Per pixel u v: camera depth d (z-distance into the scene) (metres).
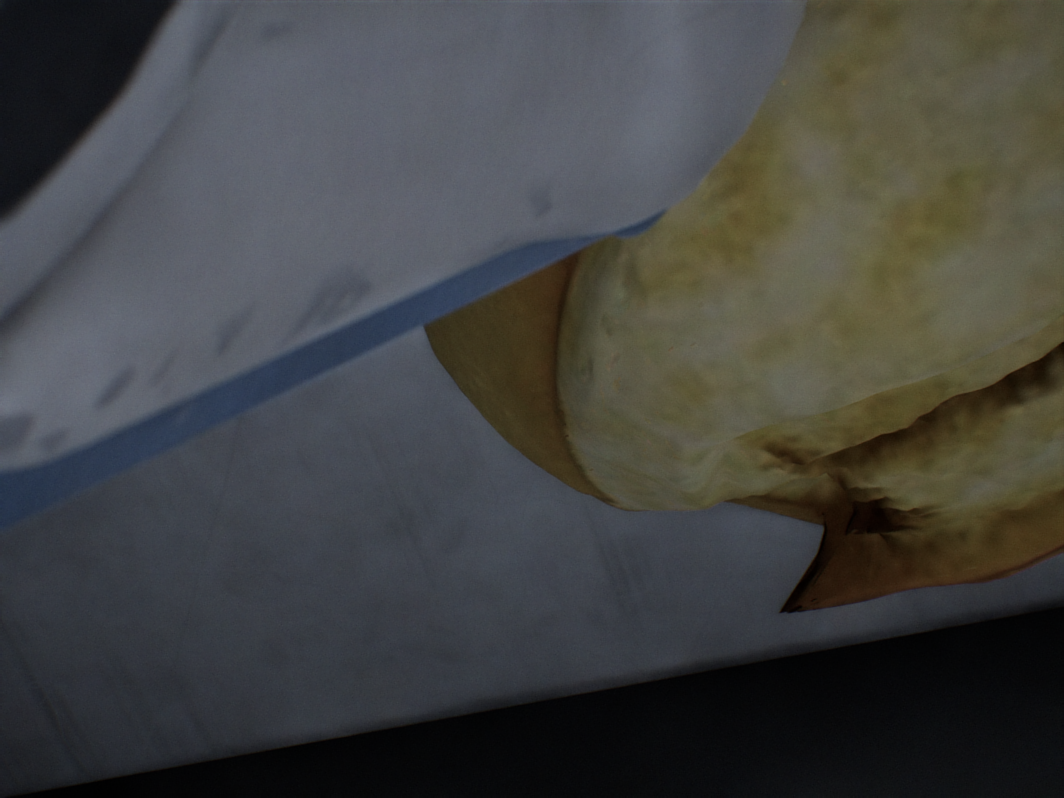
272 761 0.345
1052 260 0.186
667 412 0.202
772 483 0.213
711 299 0.193
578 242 0.061
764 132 0.186
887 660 0.326
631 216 0.058
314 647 0.294
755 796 0.314
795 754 0.318
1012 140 0.181
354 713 0.300
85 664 0.297
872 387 0.194
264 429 0.275
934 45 0.179
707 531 0.280
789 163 0.186
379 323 0.052
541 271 0.204
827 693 0.324
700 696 0.331
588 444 0.212
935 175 0.183
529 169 0.051
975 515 0.214
